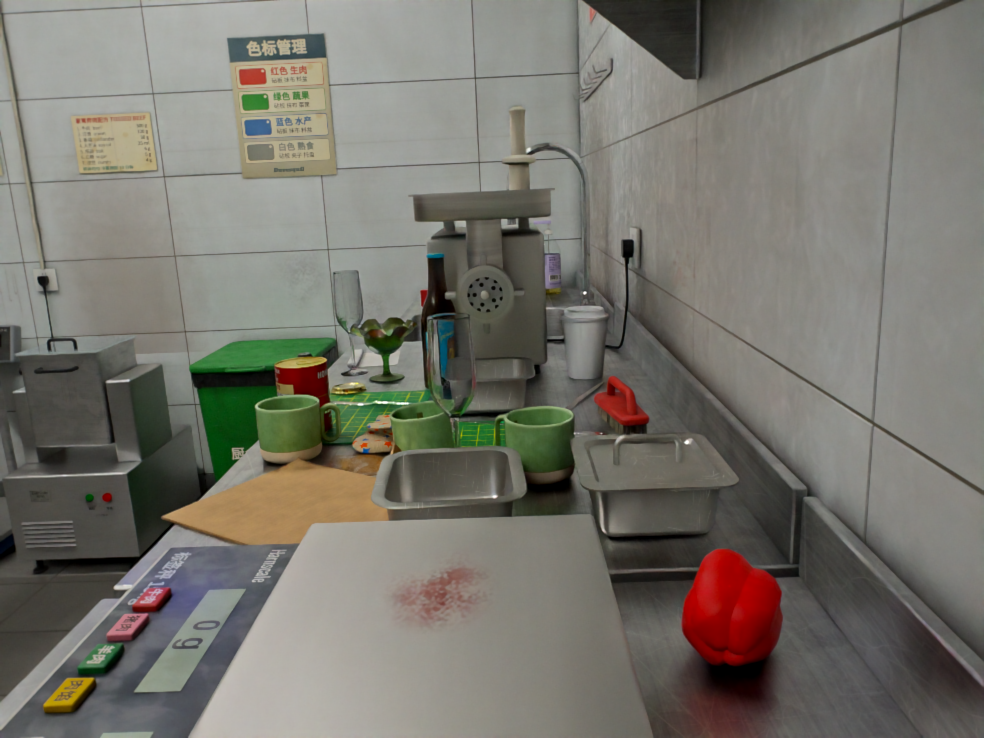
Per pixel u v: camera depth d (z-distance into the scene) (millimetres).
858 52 618
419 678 427
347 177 2919
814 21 701
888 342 587
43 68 2848
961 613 504
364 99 2855
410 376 1585
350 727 390
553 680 420
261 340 3028
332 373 1643
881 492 608
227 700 416
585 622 475
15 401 2625
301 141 2887
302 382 1189
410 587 525
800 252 757
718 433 987
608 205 2151
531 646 453
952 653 470
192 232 2975
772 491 788
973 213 474
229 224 2966
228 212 2956
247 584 579
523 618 482
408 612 495
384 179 2919
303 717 399
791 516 737
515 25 2789
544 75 2826
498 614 488
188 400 3128
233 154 2907
